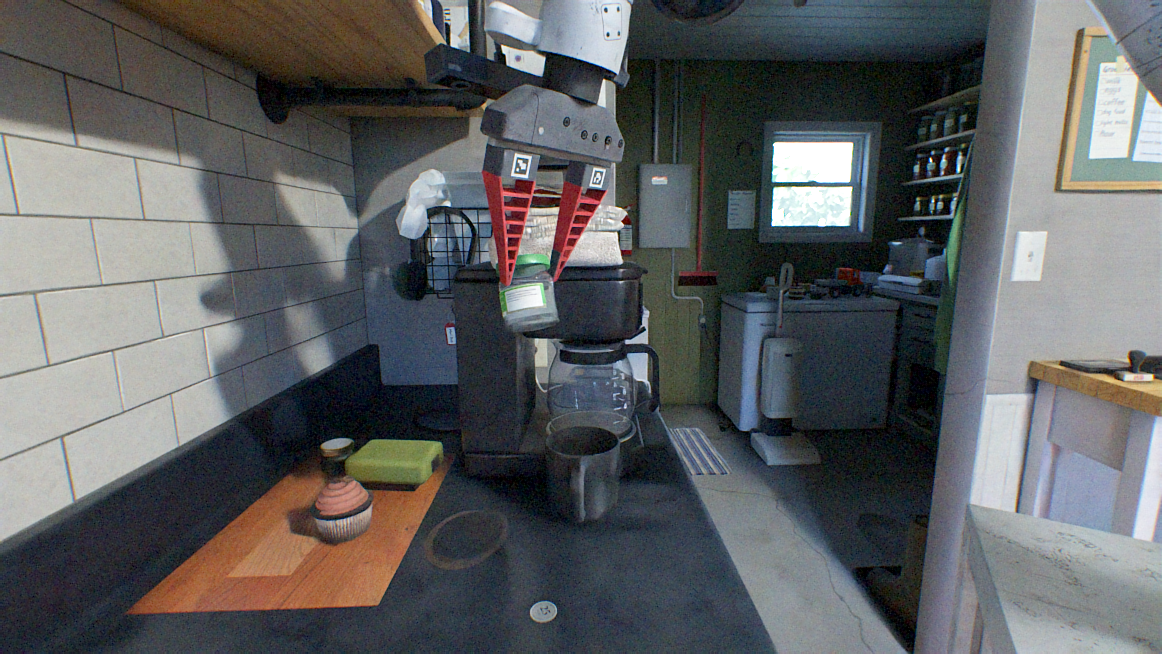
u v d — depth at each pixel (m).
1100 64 1.084
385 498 0.653
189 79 0.608
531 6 1.028
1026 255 1.155
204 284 0.629
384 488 0.670
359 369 1.028
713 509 2.294
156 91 0.559
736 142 3.416
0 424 0.403
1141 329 1.204
